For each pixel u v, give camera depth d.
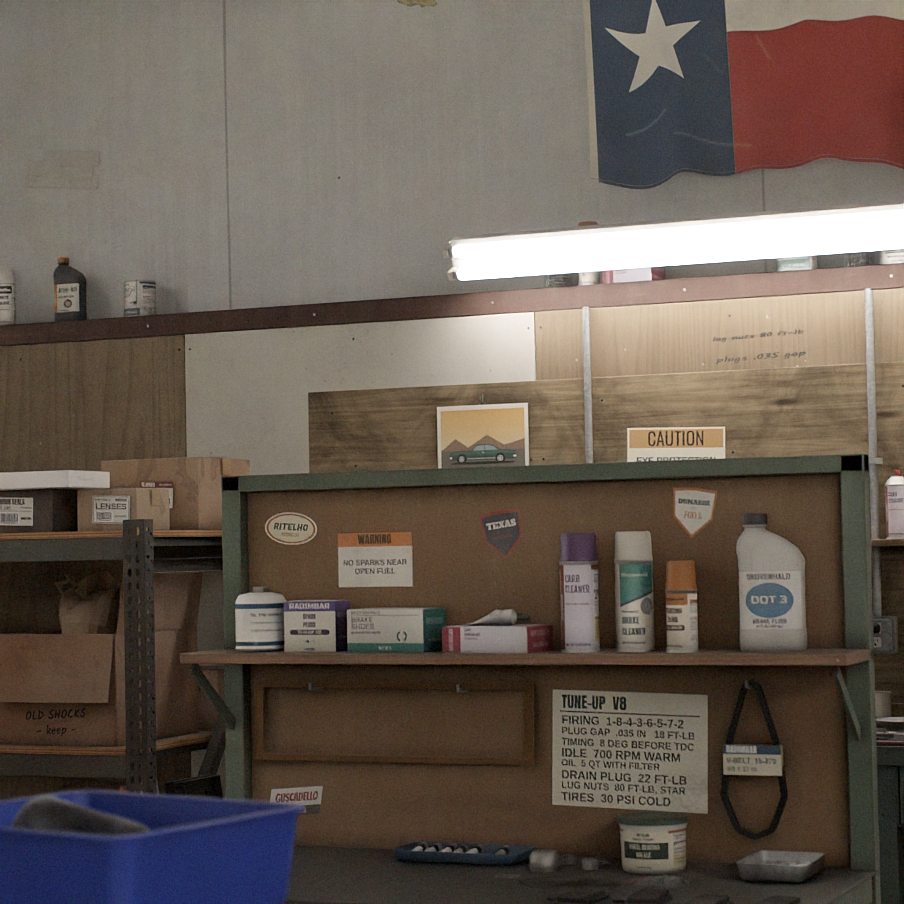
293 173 7.171
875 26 6.295
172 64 7.360
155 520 6.241
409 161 7.010
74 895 1.721
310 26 7.158
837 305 6.231
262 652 3.853
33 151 7.580
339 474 3.937
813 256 6.335
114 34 7.459
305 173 7.154
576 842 3.767
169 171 7.355
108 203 7.451
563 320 6.561
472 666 3.854
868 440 6.183
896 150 6.281
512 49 6.877
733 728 3.634
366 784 3.929
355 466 6.820
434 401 6.720
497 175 6.887
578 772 3.769
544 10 6.837
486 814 3.835
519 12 6.871
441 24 6.977
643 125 6.628
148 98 7.395
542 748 3.797
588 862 3.609
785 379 6.284
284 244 7.182
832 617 3.601
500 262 6.520
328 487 3.945
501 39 6.893
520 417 6.596
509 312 6.630
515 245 6.426
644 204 6.689
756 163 6.464
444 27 6.973
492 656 3.637
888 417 6.162
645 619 3.617
